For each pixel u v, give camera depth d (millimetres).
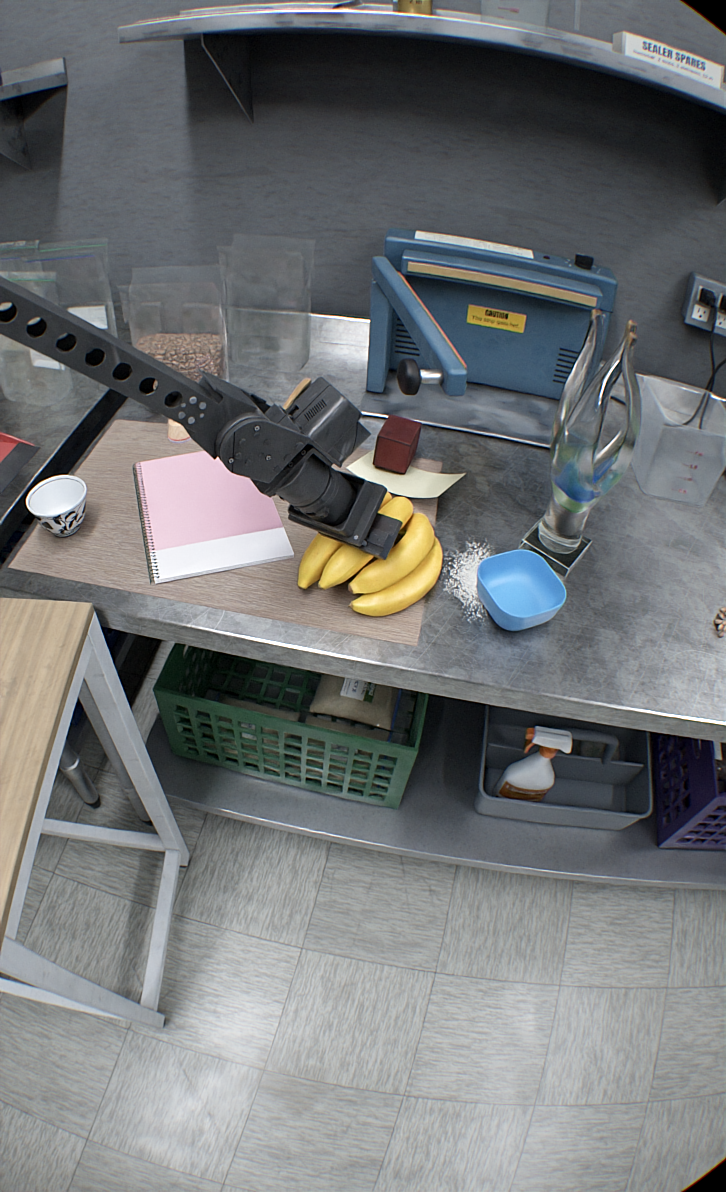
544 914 1284
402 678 724
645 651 703
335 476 665
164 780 1330
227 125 956
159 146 1013
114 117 976
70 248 1108
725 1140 752
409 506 772
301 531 861
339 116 896
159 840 1343
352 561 724
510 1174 856
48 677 696
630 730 1272
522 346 1003
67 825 1368
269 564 824
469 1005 1161
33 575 831
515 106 784
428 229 1021
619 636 721
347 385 1109
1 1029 1142
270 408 622
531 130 809
